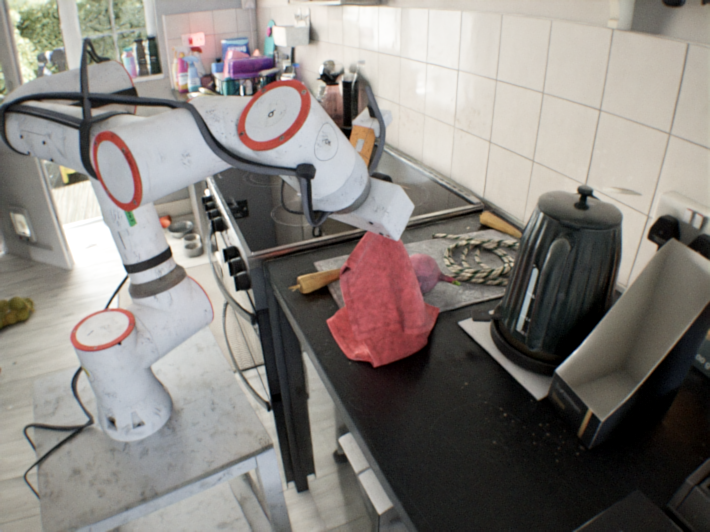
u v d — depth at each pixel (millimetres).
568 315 621
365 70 1649
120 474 735
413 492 518
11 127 539
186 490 747
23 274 2638
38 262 2763
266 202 1191
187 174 438
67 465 740
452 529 476
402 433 593
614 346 632
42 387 900
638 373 647
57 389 898
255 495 1240
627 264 838
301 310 823
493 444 573
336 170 470
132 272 795
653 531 415
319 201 506
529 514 485
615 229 577
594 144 845
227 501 1105
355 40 1661
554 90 899
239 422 845
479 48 1072
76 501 680
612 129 796
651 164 738
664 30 646
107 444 787
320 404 870
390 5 1395
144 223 777
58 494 687
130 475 734
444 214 1128
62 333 2155
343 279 666
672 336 577
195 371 960
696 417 584
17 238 2753
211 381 936
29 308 2300
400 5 1344
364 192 534
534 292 635
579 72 828
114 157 395
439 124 1313
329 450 899
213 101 474
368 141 543
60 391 894
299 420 1145
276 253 982
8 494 1372
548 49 882
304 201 456
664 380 538
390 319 710
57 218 2512
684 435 559
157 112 2898
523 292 655
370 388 663
